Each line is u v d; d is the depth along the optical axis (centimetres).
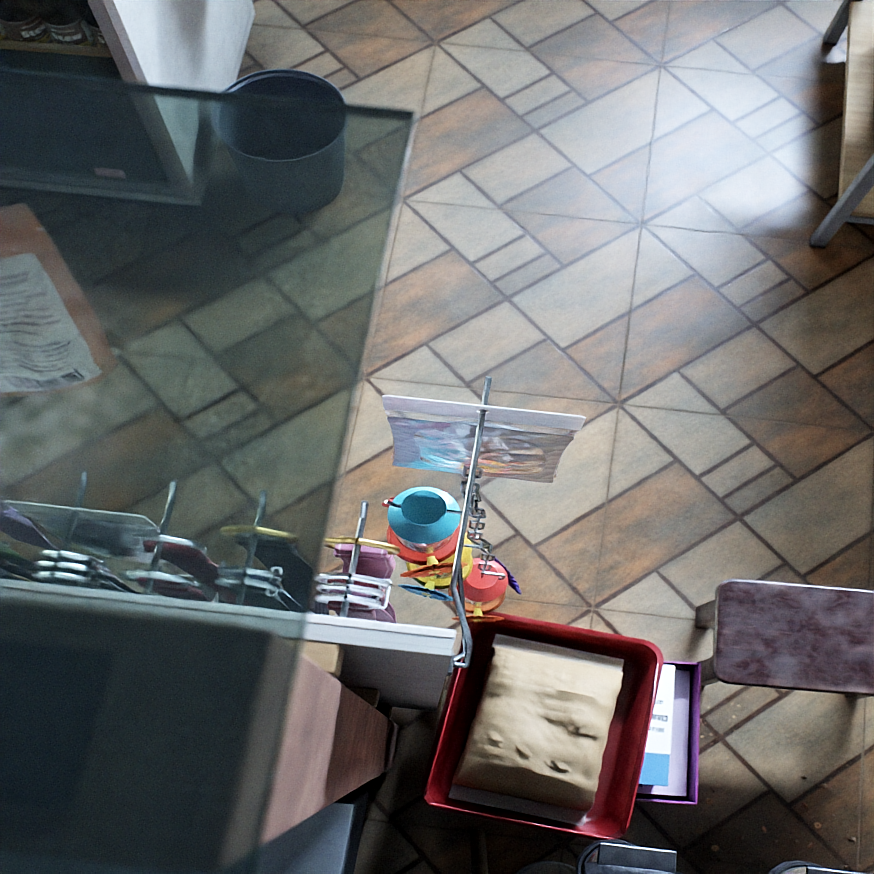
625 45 271.1
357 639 69.7
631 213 254.9
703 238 252.9
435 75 267.3
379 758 147.8
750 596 194.7
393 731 187.3
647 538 228.6
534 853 207.5
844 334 245.1
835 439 236.6
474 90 266.0
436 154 259.7
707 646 221.1
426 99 264.9
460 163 259.0
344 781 87.2
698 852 207.9
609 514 230.3
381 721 134.8
